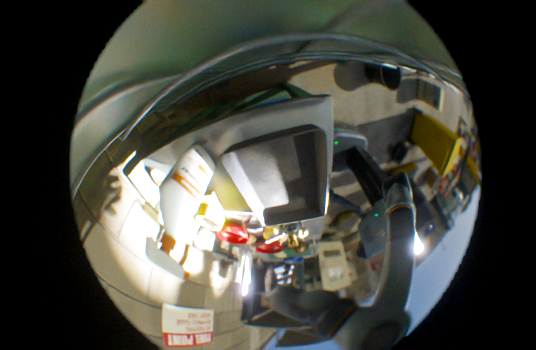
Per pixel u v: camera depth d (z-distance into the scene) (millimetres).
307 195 396
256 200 397
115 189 189
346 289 2420
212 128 261
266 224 430
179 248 451
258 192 384
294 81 925
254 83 933
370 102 972
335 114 1091
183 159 228
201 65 132
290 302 112
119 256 113
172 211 167
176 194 182
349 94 956
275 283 147
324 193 337
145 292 136
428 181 1540
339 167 1167
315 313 87
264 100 829
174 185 184
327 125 261
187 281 397
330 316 69
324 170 287
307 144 286
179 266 136
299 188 375
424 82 520
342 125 1097
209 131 265
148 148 387
